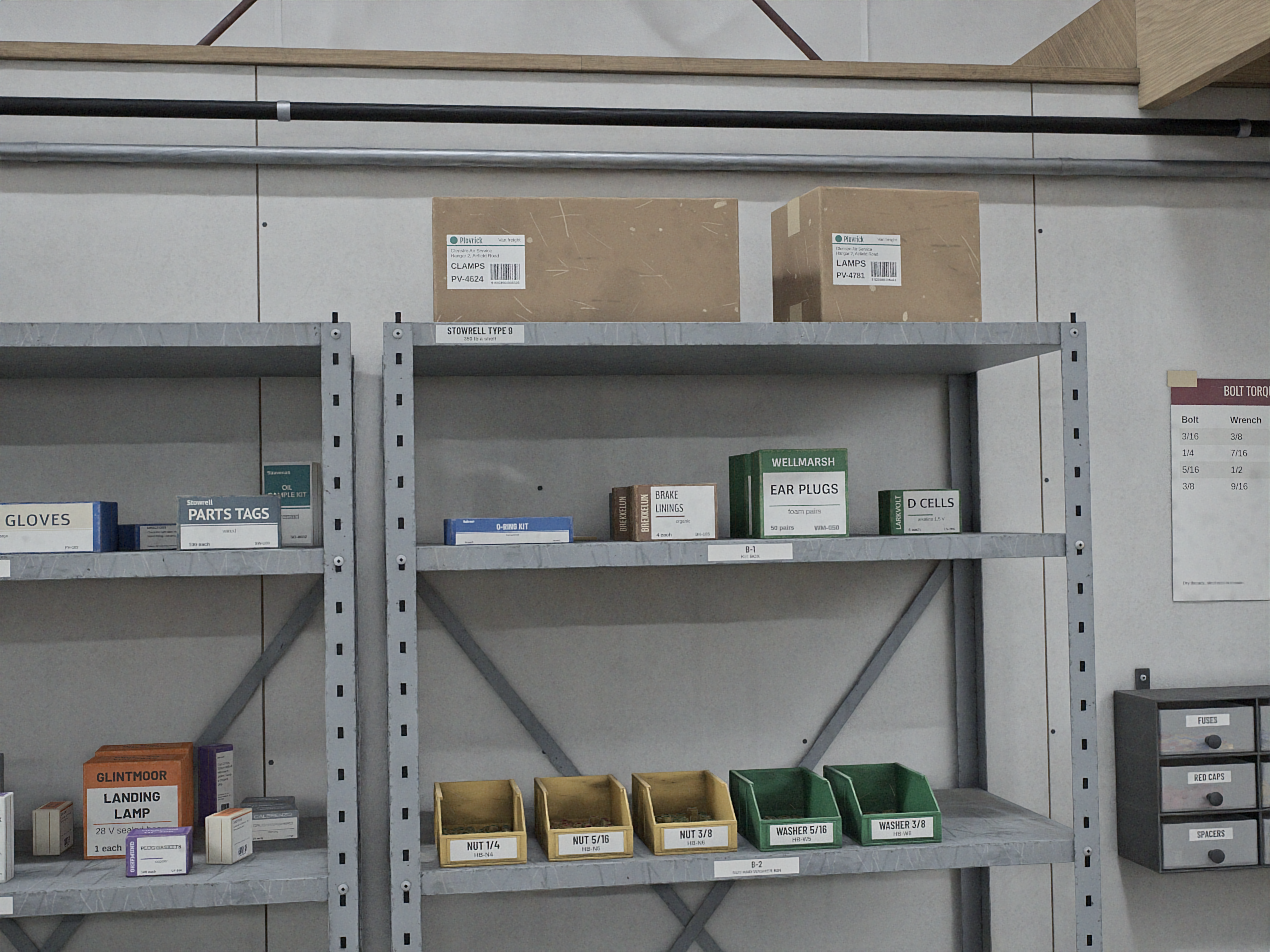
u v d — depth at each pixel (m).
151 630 2.496
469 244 2.191
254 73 2.545
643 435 2.619
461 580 2.569
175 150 2.490
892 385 2.683
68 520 2.134
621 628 2.604
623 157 2.593
